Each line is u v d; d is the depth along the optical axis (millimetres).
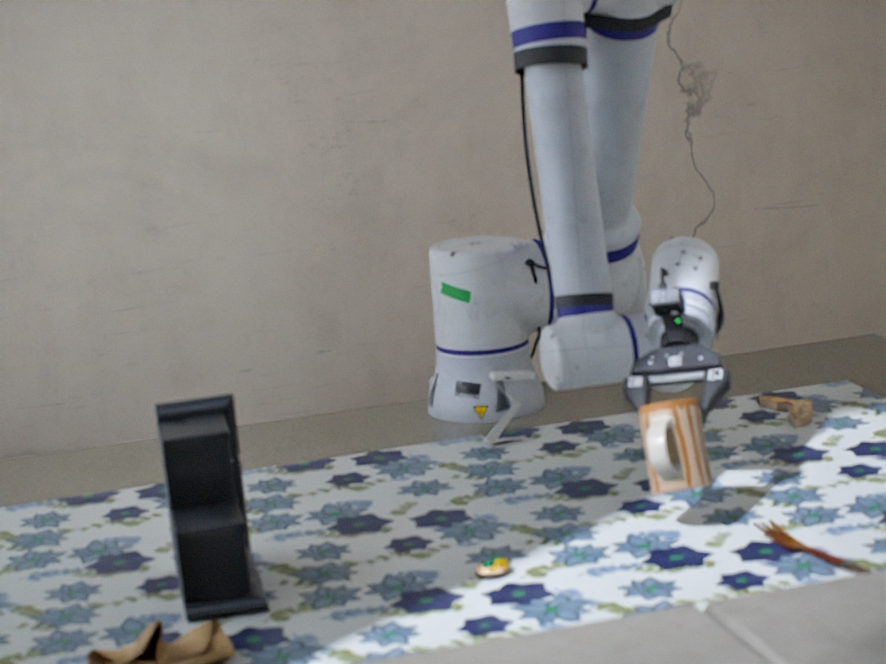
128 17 3728
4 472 3400
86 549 2977
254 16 3792
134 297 3831
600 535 2875
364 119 3887
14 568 2917
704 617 2270
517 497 3069
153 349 3860
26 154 3725
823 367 3680
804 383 3584
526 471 3193
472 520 2979
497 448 3327
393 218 3941
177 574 2809
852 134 4175
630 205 3451
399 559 2837
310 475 3255
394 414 3578
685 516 2928
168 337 3864
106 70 3736
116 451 3476
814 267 4210
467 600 2663
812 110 4140
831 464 3117
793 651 2159
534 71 3119
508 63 3944
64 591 2808
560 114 3106
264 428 3550
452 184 3960
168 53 3761
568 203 3104
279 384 3942
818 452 3181
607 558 2781
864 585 2330
